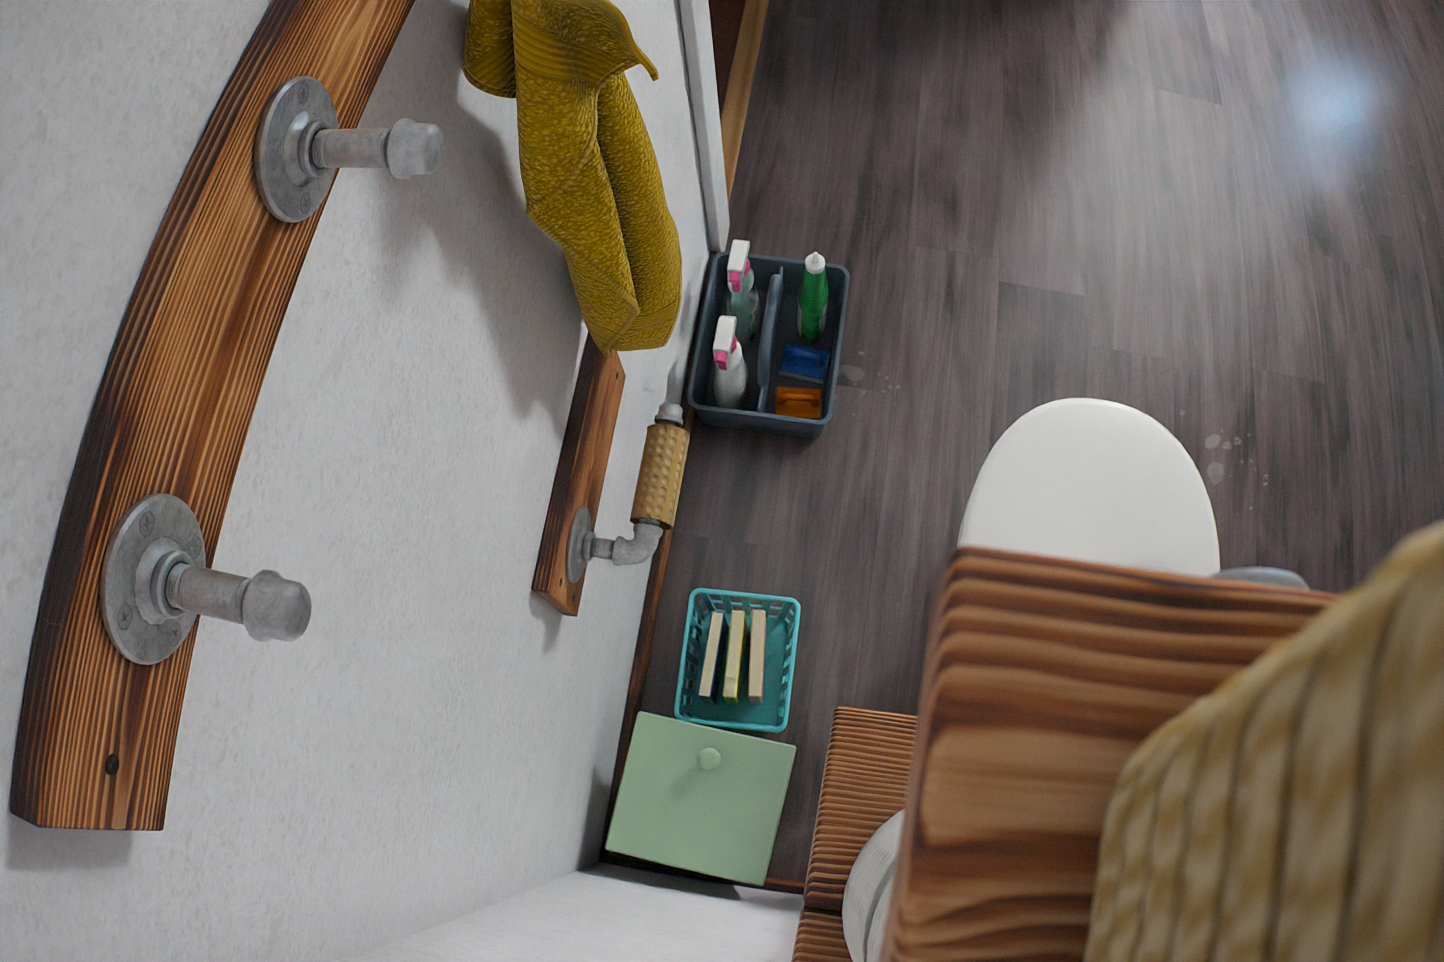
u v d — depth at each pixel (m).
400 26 0.442
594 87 0.591
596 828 1.427
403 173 0.368
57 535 0.285
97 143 0.270
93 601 0.289
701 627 1.653
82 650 0.283
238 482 0.409
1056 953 0.132
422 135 0.358
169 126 0.309
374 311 0.522
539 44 0.526
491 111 0.635
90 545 0.285
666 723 1.338
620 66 0.578
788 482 1.723
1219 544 1.645
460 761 0.771
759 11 2.039
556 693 1.078
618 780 1.510
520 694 0.932
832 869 0.435
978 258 1.831
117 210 0.291
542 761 1.049
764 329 1.598
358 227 0.484
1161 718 0.142
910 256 1.839
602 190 0.675
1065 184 1.873
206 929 0.393
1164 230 1.834
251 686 0.437
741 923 1.068
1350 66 1.965
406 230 0.543
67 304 0.275
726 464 1.739
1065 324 1.783
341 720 0.544
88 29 0.246
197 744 0.390
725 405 1.700
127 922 0.328
